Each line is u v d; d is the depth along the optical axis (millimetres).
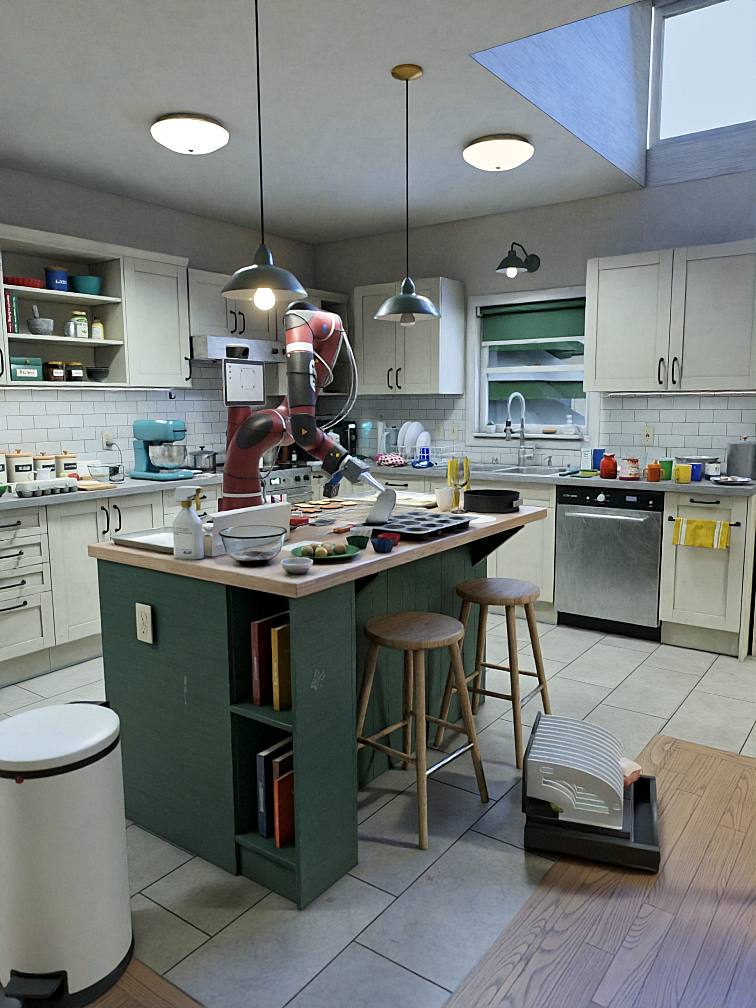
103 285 4252
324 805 2033
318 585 1911
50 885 1647
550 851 2215
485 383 5254
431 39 2568
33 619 3614
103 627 2384
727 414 4286
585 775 2201
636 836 2305
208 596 2061
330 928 1923
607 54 3766
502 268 4577
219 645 2058
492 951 1838
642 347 4202
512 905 2005
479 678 3152
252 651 2040
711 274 3950
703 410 4359
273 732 2216
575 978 1751
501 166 3643
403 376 5163
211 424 5196
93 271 4292
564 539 4326
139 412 4706
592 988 1721
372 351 5303
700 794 2558
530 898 2032
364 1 2320
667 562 3999
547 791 2246
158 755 2288
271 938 1888
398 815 2443
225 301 4788
